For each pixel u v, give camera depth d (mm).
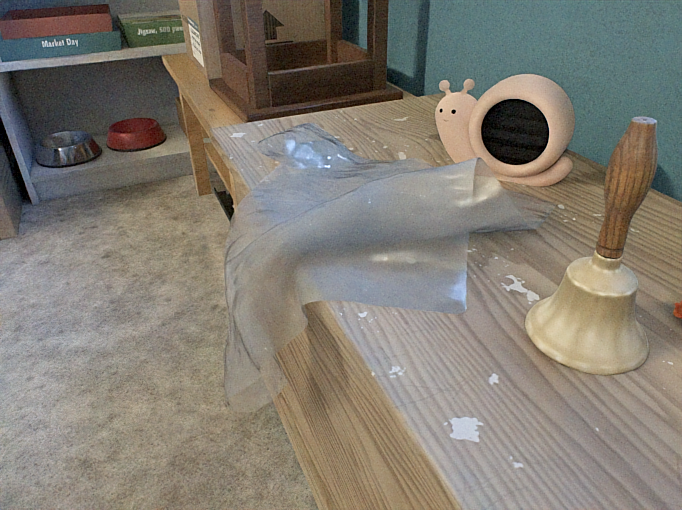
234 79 1048
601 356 357
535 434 318
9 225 1416
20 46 1413
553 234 510
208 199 1606
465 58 960
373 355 376
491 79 907
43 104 1724
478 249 490
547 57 782
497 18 861
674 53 608
